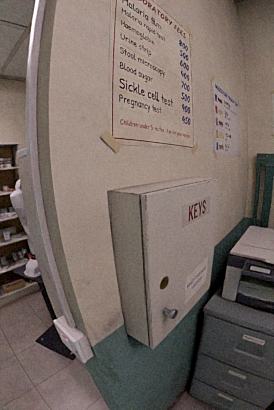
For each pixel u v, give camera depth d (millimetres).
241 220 1132
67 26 196
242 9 817
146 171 384
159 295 330
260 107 968
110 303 349
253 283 662
